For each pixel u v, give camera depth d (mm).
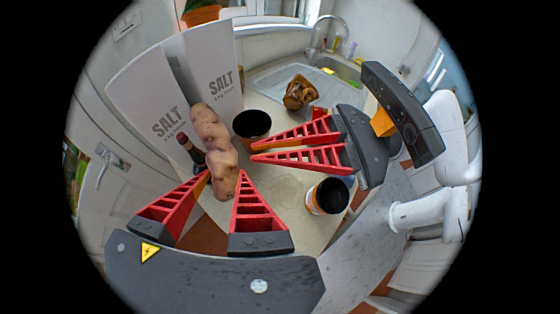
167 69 94
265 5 1401
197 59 118
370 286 167
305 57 632
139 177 322
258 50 453
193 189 94
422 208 158
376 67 79
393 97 67
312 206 206
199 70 134
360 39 593
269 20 436
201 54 117
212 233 932
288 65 548
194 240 873
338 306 148
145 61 61
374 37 482
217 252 850
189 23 173
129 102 72
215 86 179
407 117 58
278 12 1543
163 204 70
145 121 108
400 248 216
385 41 435
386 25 296
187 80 153
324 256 247
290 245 50
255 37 382
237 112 274
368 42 564
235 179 136
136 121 94
